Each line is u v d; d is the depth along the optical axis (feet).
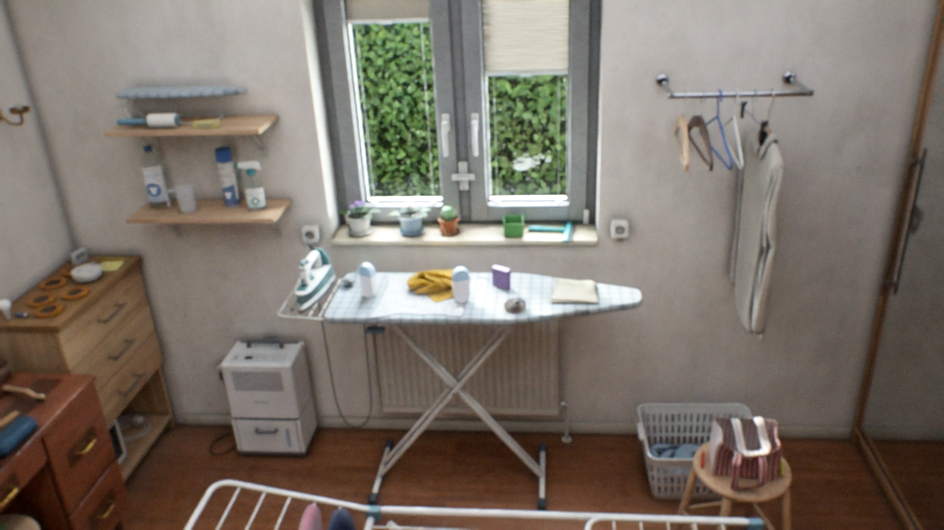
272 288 10.952
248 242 10.671
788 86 9.141
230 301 11.106
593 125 10.044
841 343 10.530
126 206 10.599
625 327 10.719
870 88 9.068
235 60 9.594
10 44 9.642
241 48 9.523
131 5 9.416
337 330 11.157
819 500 10.053
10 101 9.643
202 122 9.291
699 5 8.844
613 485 10.466
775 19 8.836
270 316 11.155
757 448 8.650
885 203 9.642
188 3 9.345
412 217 10.454
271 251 10.699
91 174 10.438
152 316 11.336
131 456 11.045
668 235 10.080
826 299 10.270
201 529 10.029
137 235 10.778
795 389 10.903
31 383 8.848
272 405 10.895
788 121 9.316
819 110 9.228
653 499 10.193
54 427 8.278
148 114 9.999
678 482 10.357
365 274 9.396
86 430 8.844
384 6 9.659
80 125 10.148
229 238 10.670
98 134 10.180
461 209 10.711
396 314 9.117
